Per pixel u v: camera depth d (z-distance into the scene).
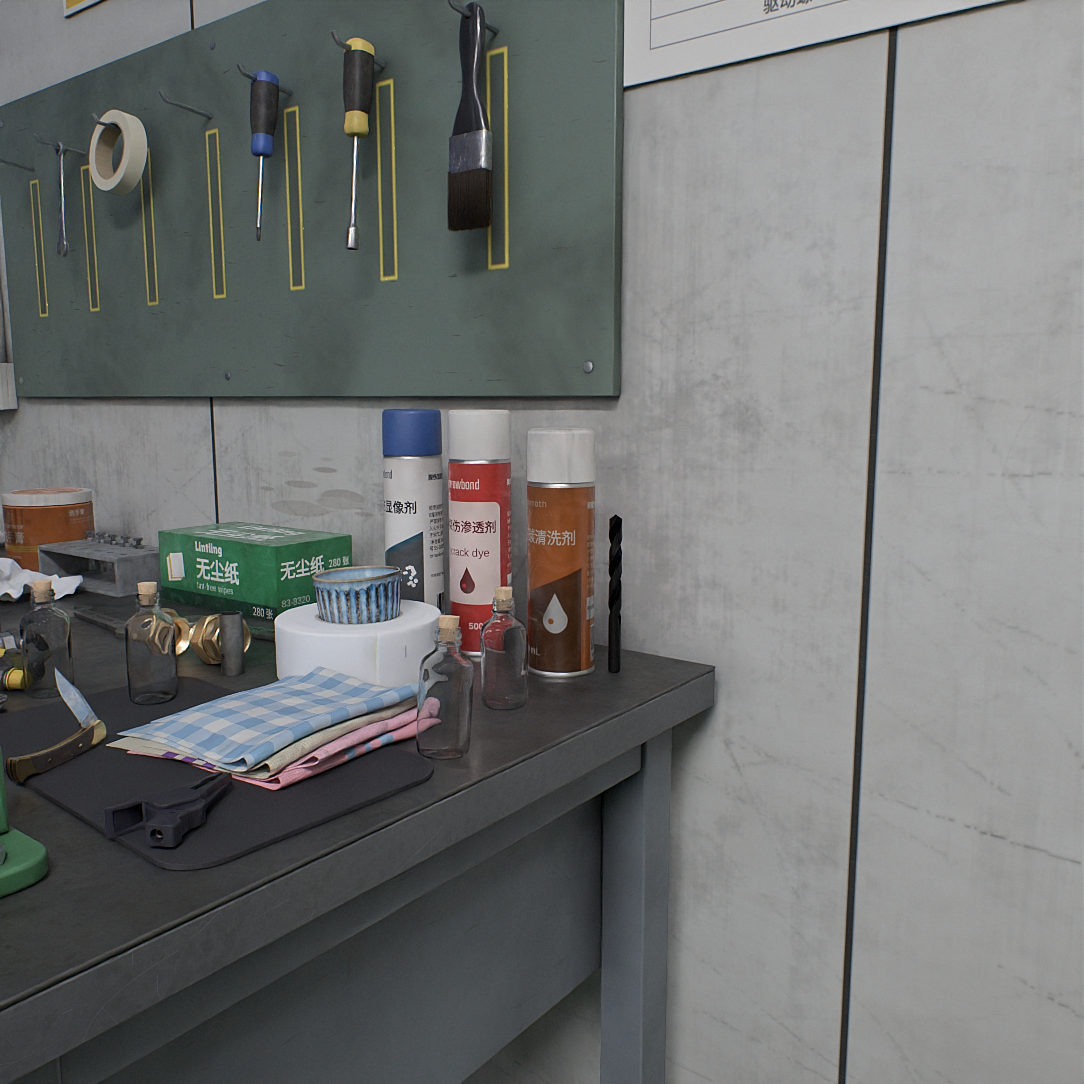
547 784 0.732
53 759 0.672
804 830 0.927
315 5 1.175
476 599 0.967
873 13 0.798
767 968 0.969
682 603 0.980
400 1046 0.748
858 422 0.850
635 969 0.945
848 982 0.918
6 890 0.505
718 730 0.972
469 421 0.942
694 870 1.009
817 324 0.862
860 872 0.898
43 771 0.663
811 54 0.838
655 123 0.936
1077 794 0.778
